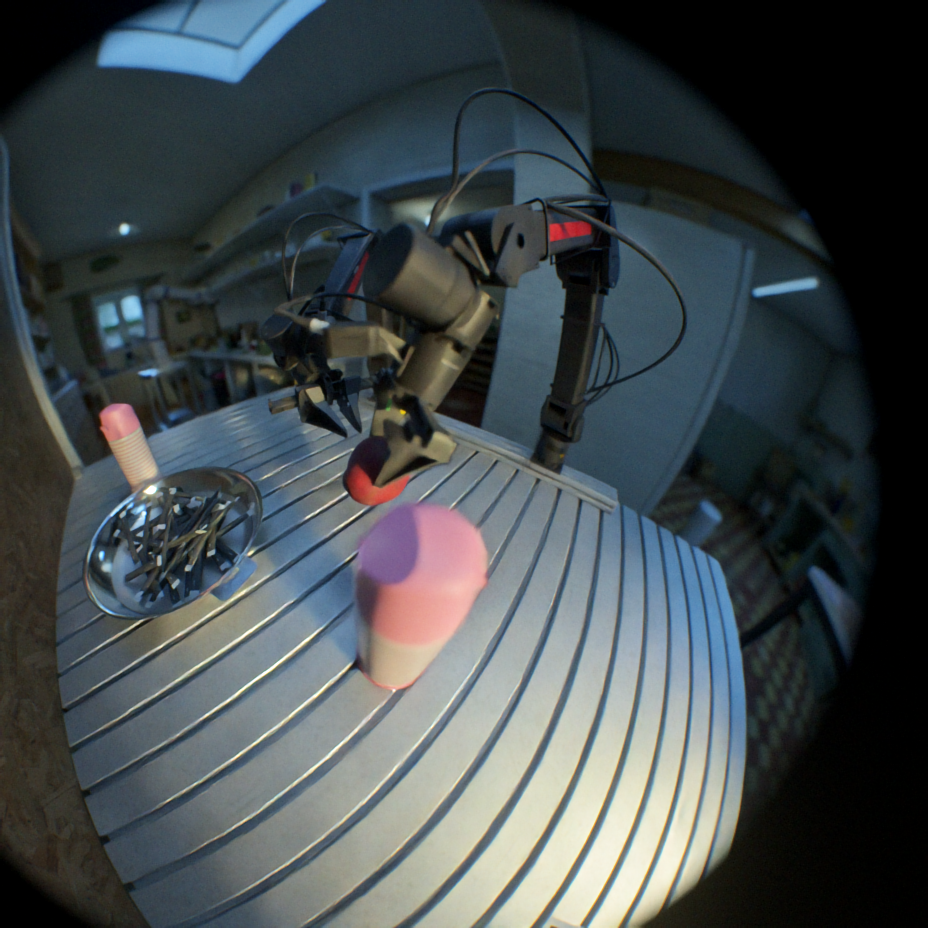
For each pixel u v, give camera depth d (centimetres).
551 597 26.7
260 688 19.8
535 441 89.7
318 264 173.2
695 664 13.6
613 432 80.3
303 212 141.0
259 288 234.3
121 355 292.1
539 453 45.9
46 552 24.6
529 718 16.3
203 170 118.3
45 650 14.9
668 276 10.6
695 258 27.1
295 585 29.7
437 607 10.0
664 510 151.8
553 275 56.6
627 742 11.2
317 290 25.6
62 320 193.9
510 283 15.5
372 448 27.7
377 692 20.1
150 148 64.7
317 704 19.8
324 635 25.8
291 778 13.4
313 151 110.4
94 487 44.6
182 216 196.2
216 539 32.0
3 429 19.9
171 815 8.3
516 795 11.1
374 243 37.6
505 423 95.2
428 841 8.9
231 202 188.9
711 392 43.3
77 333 221.2
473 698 18.9
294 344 33.9
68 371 233.3
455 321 16.9
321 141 101.8
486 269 14.1
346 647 23.8
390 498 28.4
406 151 84.5
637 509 82.3
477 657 22.2
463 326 17.7
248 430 64.5
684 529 115.1
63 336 205.6
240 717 17.2
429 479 47.0
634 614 22.2
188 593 25.8
